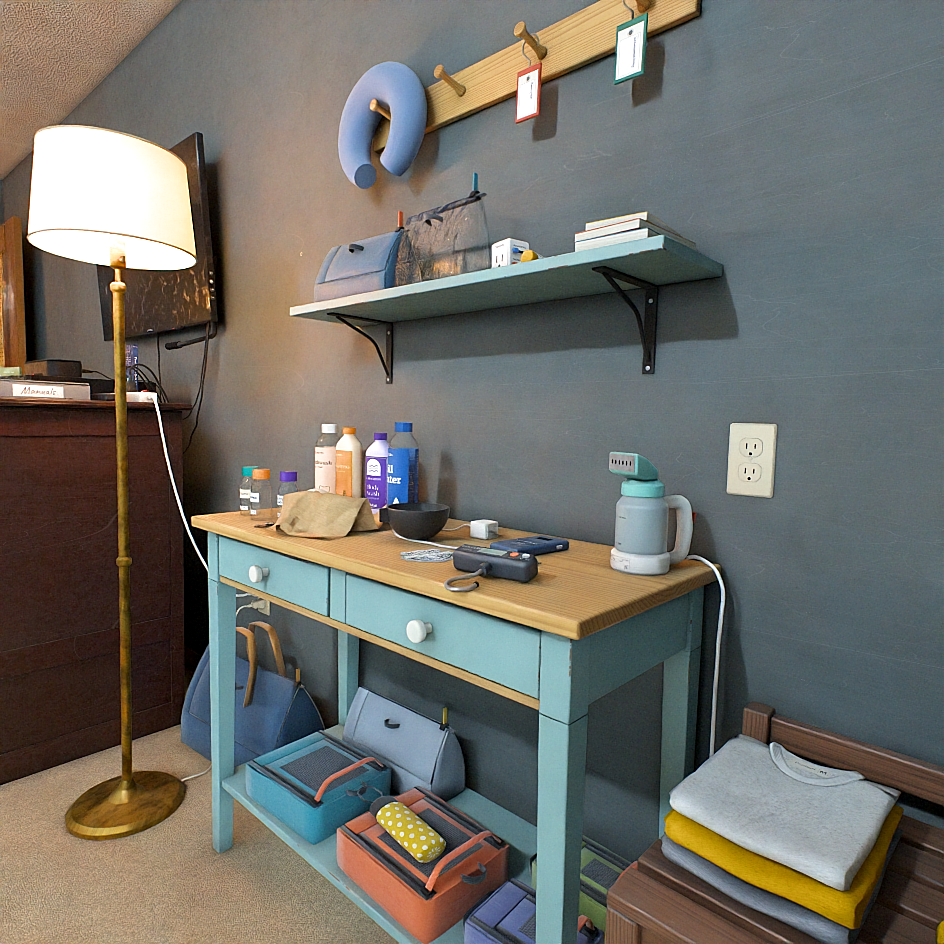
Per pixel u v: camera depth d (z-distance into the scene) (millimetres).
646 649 903
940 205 821
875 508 882
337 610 1075
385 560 987
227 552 1333
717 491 1029
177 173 1456
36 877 1346
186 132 2279
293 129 1817
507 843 1219
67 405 1691
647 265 947
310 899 1294
